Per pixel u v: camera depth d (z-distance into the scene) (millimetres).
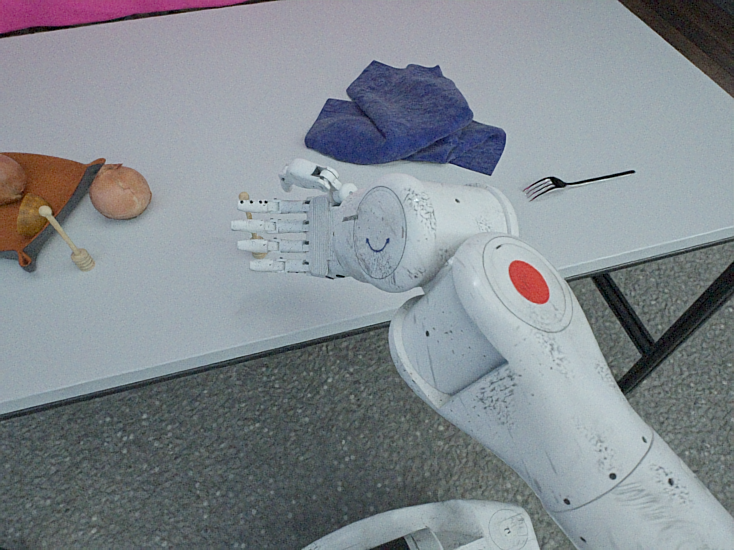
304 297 611
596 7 1065
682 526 248
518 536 803
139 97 853
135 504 1172
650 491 252
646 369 1207
